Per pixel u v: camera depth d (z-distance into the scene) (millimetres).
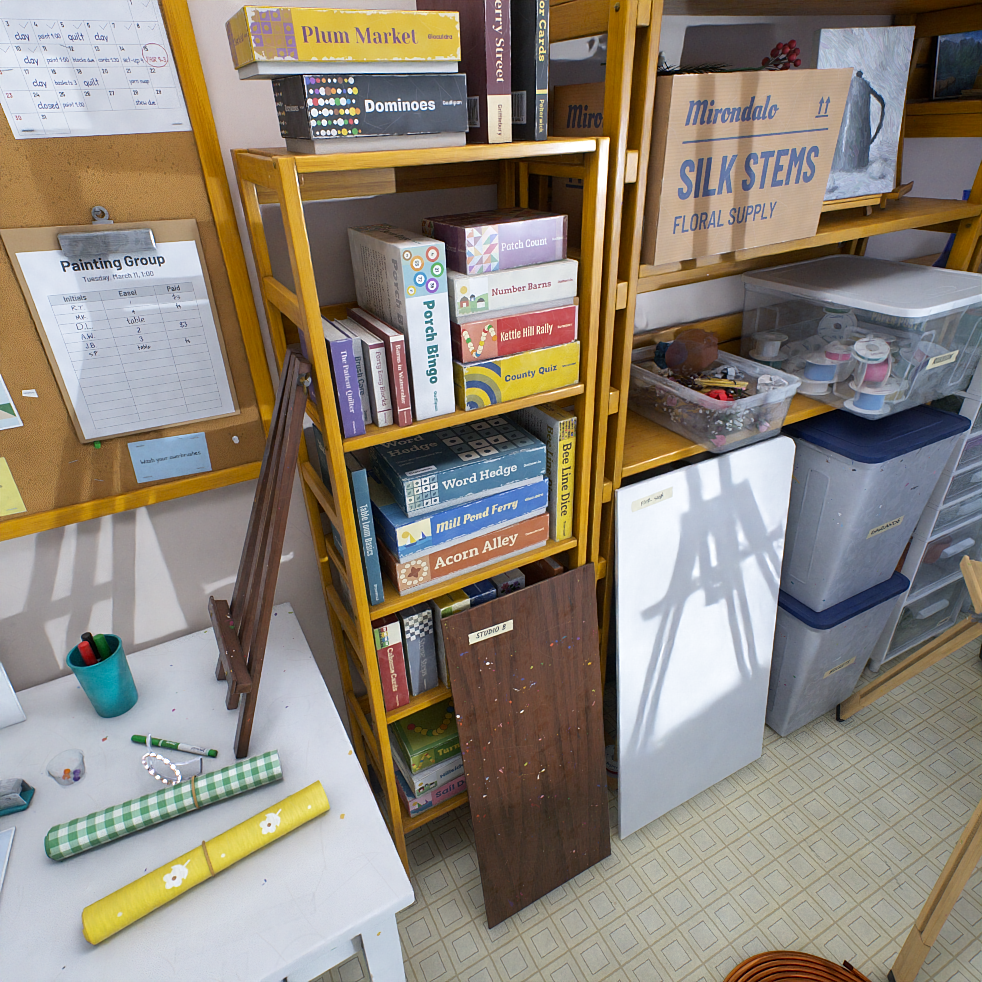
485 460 1022
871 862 1486
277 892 797
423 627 1128
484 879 1332
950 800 1610
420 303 857
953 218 1299
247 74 740
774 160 1008
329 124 730
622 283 984
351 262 1073
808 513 1472
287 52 682
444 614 1117
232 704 1017
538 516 1132
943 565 2085
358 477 930
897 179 1392
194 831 868
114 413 986
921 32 1364
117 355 955
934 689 1902
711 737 1578
